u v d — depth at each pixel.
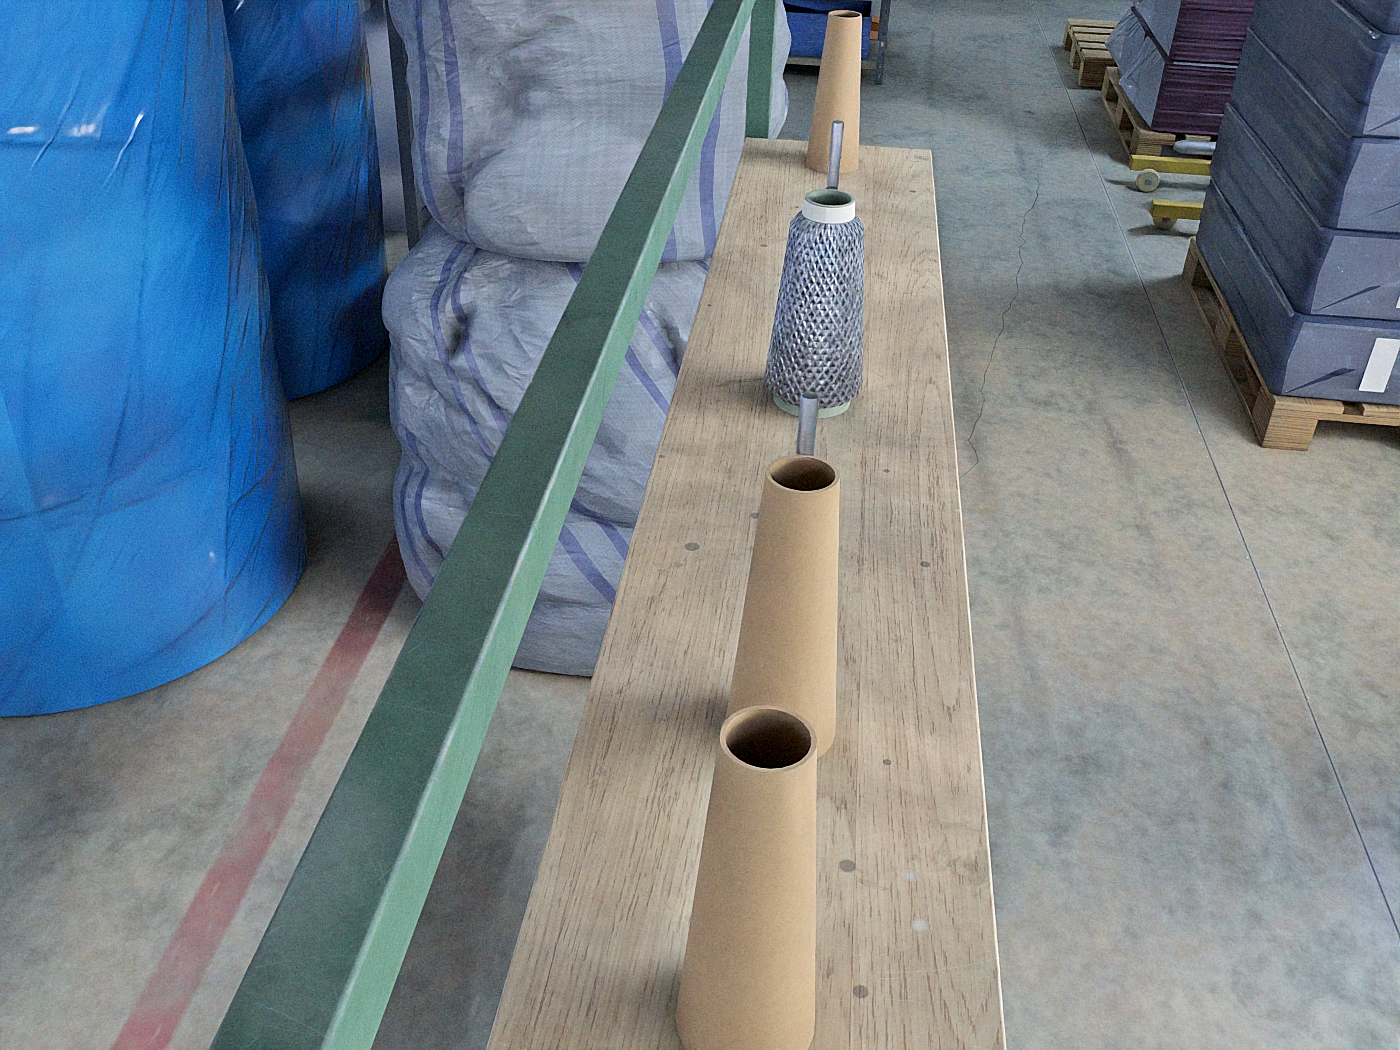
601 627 2.598
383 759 0.360
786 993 0.551
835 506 0.663
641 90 2.089
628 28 2.032
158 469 2.473
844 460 1.006
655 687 0.783
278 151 3.331
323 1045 0.288
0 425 2.268
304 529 3.058
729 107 2.136
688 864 0.672
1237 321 3.955
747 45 2.081
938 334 1.194
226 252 2.471
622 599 0.853
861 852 0.682
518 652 2.720
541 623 2.636
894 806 0.710
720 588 0.866
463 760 0.385
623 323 0.613
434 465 2.601
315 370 3.690
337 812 0.344
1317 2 3.525
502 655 0.423
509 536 0.450
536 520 0.460
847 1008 0.604
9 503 2.346
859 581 0.878
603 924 0.639
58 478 2.360
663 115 0.846
